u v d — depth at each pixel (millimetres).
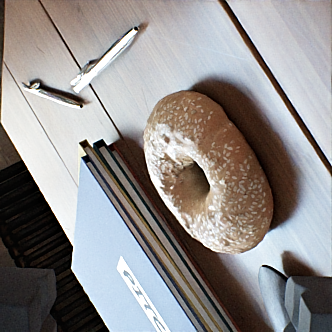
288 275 297
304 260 277
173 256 398
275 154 255
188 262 405
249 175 259
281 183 262
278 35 216
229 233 272
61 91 480
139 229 398
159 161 302
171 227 410
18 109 648
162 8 279
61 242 2105
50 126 564
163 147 289
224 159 260
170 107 277
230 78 257
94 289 604
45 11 423
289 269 293
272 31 218
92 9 349
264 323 351
